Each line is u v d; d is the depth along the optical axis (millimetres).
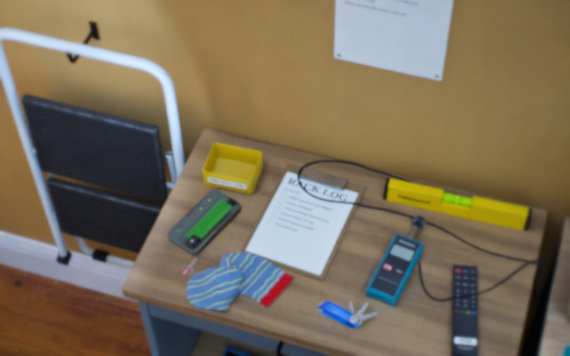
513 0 1681
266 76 2026
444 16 1752
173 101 2045
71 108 2162
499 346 1857
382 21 1807
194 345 2468
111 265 2831
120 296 2936
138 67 1992
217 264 1985
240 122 2166
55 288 2965
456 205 2028
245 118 2150
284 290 1943
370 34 1841
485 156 1996
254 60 2001
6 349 2839
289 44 1934
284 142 2170
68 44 2020
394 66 1884
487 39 1764
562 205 2034
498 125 1918
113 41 2097
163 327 2184
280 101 2070
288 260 1981
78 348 2836
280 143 2177
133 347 2835
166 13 1979
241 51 1993
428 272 1963
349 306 1908
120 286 2887
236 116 2155
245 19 1921
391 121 2007
